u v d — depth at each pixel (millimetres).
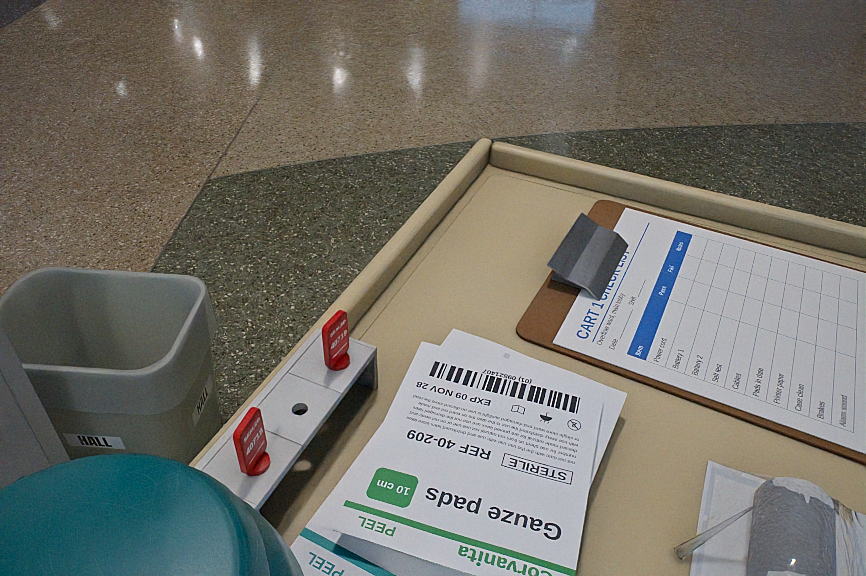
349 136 2649
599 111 2897
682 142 2696
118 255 2015
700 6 4096
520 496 372
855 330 530
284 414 402
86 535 182
